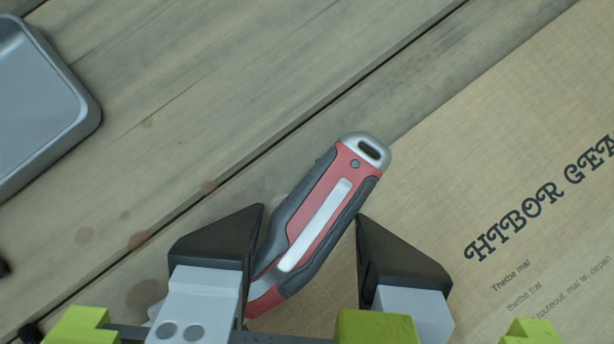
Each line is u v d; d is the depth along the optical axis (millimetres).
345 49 200
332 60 200
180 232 191
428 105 197
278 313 182
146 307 187
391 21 202
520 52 195
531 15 202
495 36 201
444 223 186
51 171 194
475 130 191
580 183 188
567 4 203
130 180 193
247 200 192
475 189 188
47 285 188
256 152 196
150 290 188
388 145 195
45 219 191
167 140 195
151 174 194
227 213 192
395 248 142
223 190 193
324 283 183
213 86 198
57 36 201
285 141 196
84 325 113
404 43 203
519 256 184
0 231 191
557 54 195
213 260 119
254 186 193
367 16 202
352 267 184
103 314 117
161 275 188
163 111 197
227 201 192
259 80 199
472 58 200
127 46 201
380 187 188
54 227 191
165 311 108
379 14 202
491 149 190
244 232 140
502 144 190
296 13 203
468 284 183
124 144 195
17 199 192
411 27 202
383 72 199
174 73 199
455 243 185
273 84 198
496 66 194
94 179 193
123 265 189
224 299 114
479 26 202
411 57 200
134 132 196
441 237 185
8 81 196
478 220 186
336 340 102
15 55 197
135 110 197
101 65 200
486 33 201
